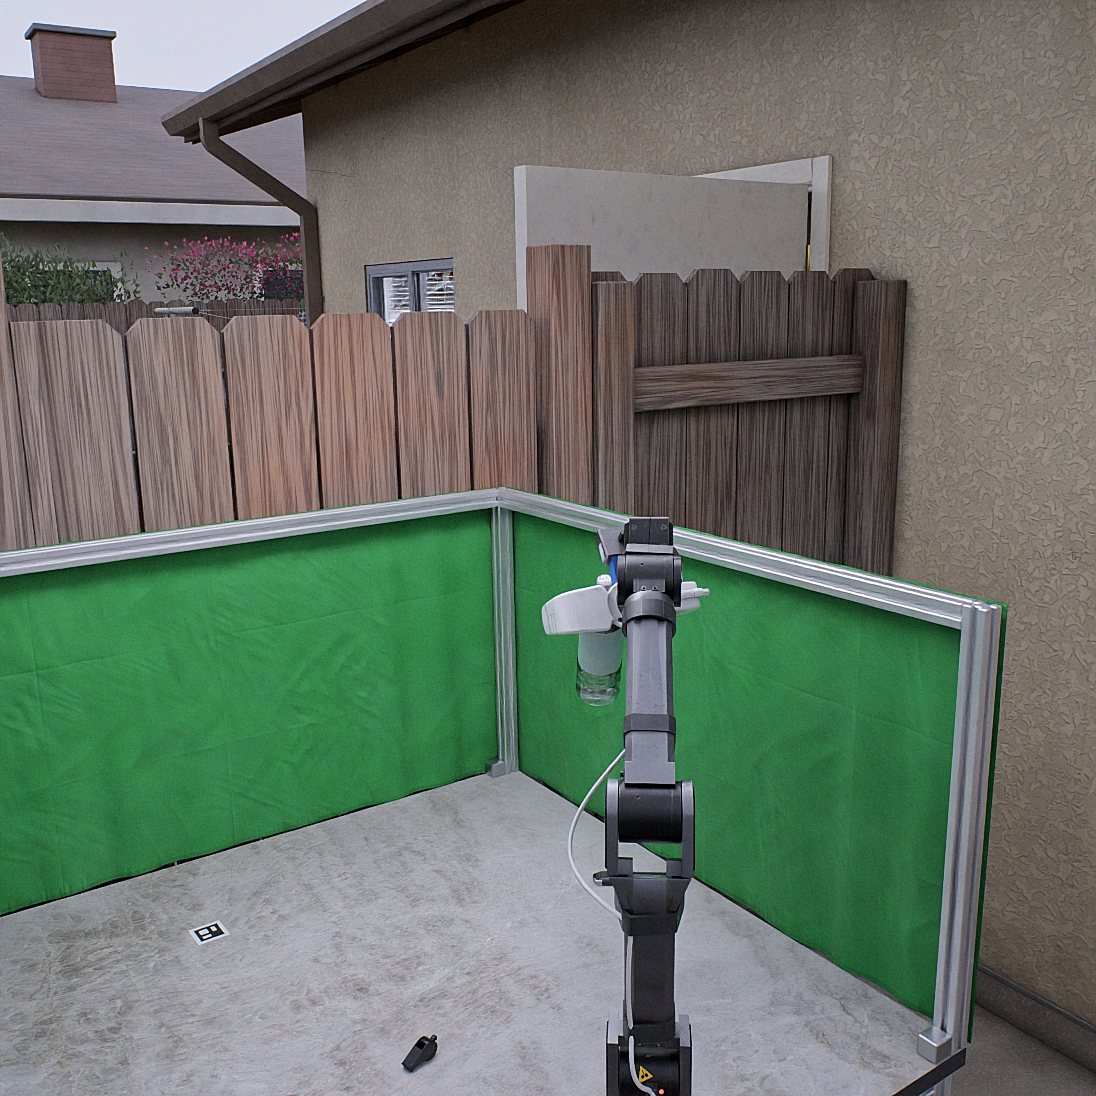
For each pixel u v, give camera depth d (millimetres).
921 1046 1289
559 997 1416
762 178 2911
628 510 2226
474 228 4197
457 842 1830
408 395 1965
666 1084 1065
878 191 2620
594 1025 1359
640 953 1020
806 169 2779
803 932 1521
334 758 1911
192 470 1770
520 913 1613
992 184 2369
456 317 1992
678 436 2387
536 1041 1332
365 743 1943
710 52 3023
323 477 1900
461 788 2034
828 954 1492
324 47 3809
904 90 2521
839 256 2746
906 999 1383
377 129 4763
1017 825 2535
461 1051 1316
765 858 1568
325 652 1867
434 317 1967
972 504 2521
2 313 1546
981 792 1229
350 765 1936
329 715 1891
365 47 3706
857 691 1381
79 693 1645
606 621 1329
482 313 2021
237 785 1819
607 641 1450
